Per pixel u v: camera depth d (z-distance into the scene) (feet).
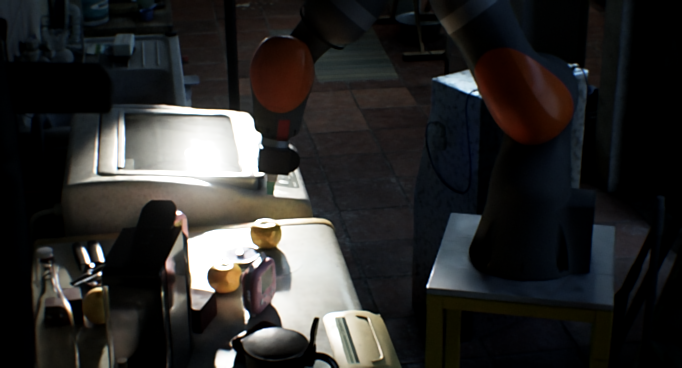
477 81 7.883
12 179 1.991
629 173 16.332
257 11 25.157
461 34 7.870
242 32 23.751
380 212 15.975
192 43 23.089
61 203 8.841
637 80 15.823
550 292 8.041
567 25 18.783
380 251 14.927
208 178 9.019
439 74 21.251
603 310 7.911
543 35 18.504
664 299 9.945
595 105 17.692
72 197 8.755
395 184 16.818
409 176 17.085
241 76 21.239
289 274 8.006
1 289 1.992
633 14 15.547
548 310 8.001
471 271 8.325
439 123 12.393
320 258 8.220
